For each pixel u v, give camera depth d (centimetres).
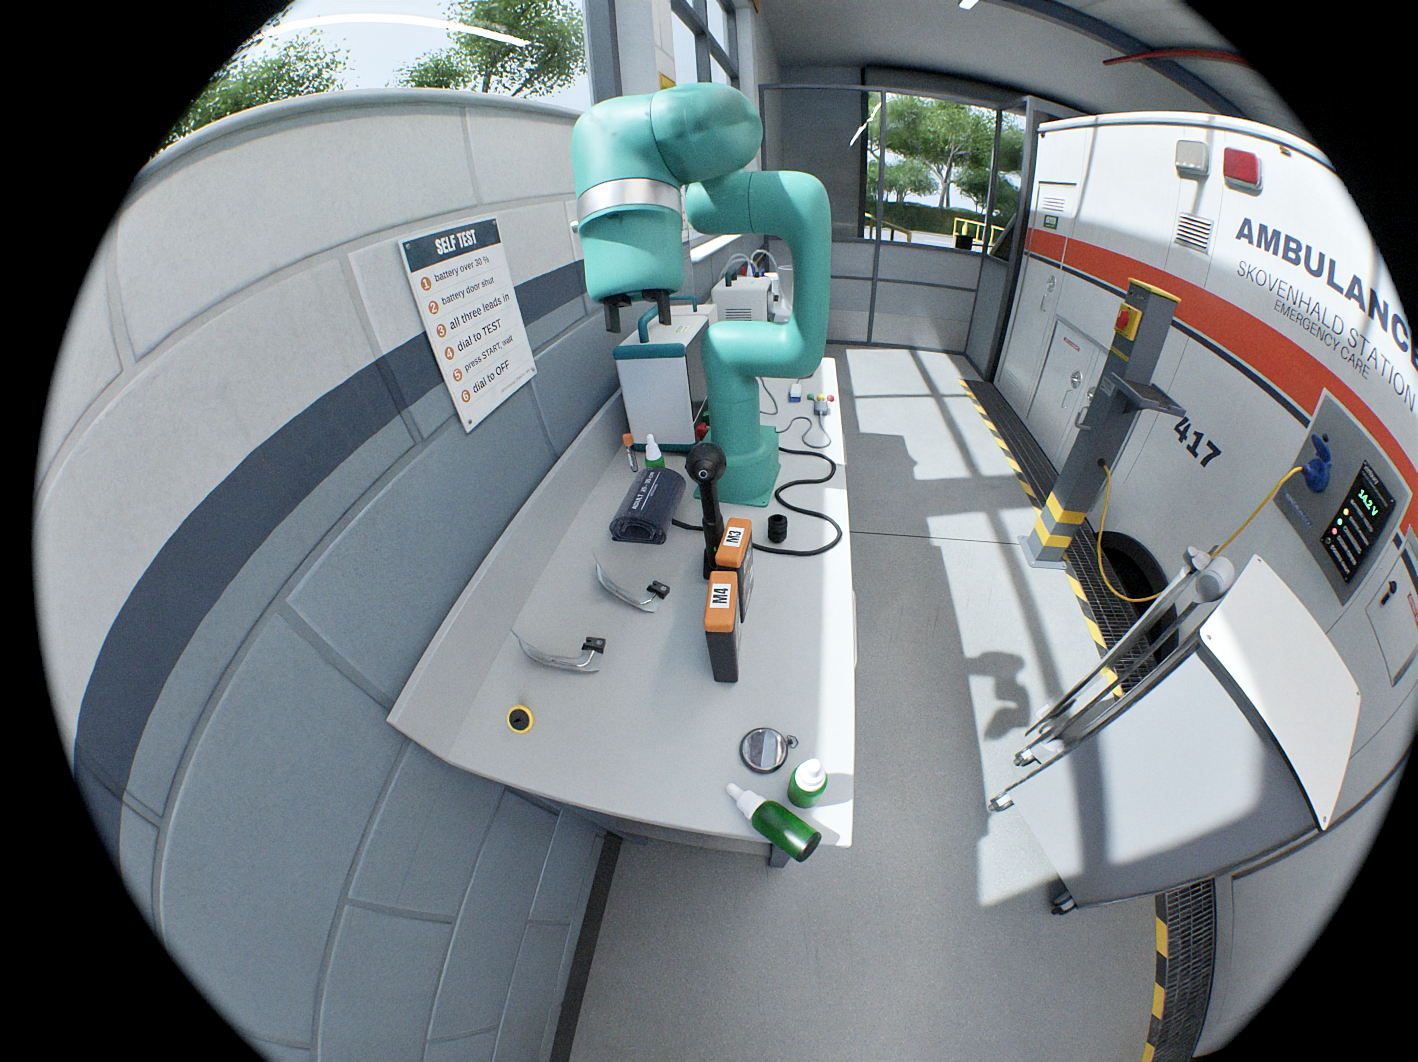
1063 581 160.1
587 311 70.7
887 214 1784.5
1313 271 33.8
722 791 38.8
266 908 14.4
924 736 120.7
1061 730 91.7
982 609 153.8
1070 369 198.3
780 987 73.1
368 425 32.0
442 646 41.1
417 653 40.2
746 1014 68.0
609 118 20.2
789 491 72.8
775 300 130.0
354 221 23.9
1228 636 41.4
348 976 19.2
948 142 1995.3
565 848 71.6
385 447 34.5
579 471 70.5
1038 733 115.5
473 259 40.3
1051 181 174.3
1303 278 39.7
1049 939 69.5
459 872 42.0
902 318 345.2
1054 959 64.6
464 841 44.3
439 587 43.8
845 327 361.2
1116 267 141.1
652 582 57.1
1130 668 69.6
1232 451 90.8
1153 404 92.4
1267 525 75.6
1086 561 167.8
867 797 109.0
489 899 46.7
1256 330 69.2
